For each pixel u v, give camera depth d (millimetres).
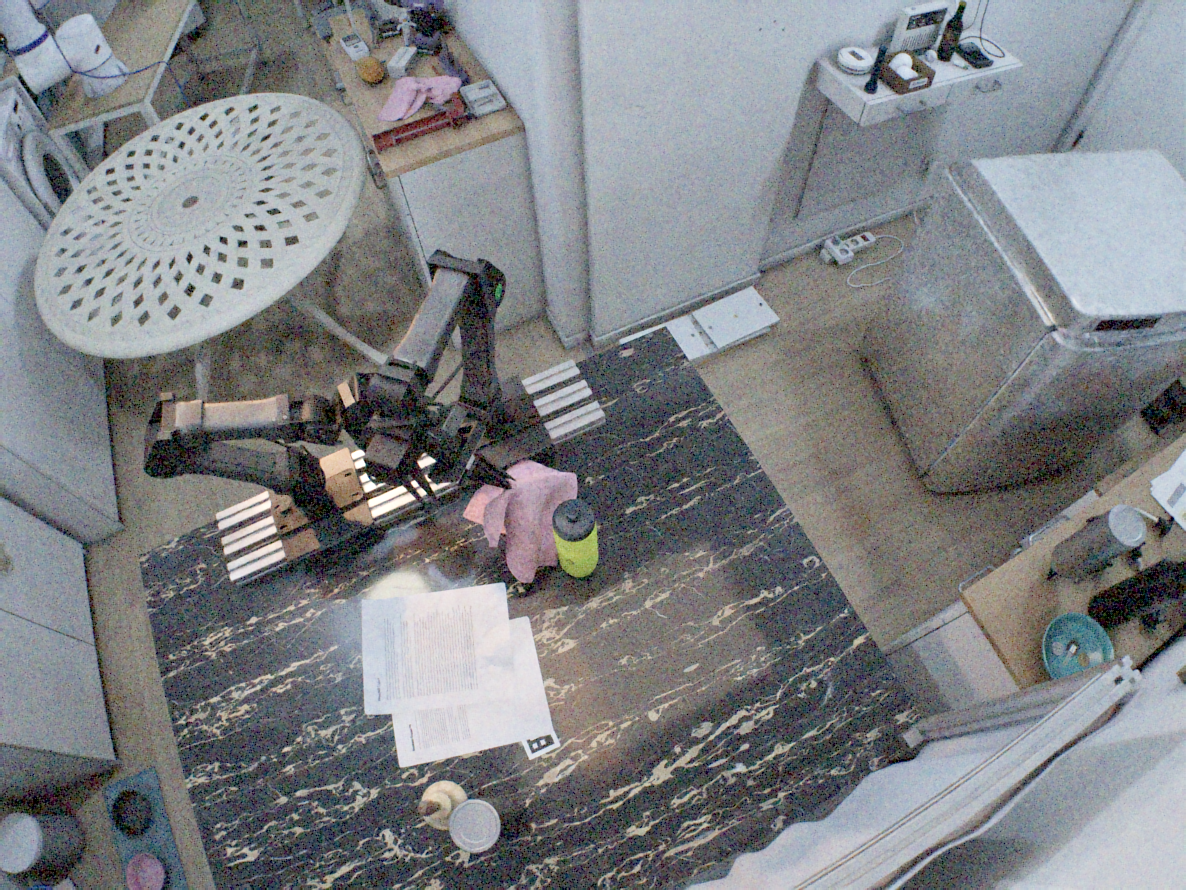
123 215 2041
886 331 2269
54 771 1687
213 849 1057
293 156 2117
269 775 1121
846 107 1872
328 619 1258
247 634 1246
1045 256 1474
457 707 1176
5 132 2181
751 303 2577
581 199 1976
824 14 1755
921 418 2157
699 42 1618
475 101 1926
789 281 2692
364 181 2063
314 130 2179
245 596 1282
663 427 1431
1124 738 845
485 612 1257
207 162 2138
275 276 1859
